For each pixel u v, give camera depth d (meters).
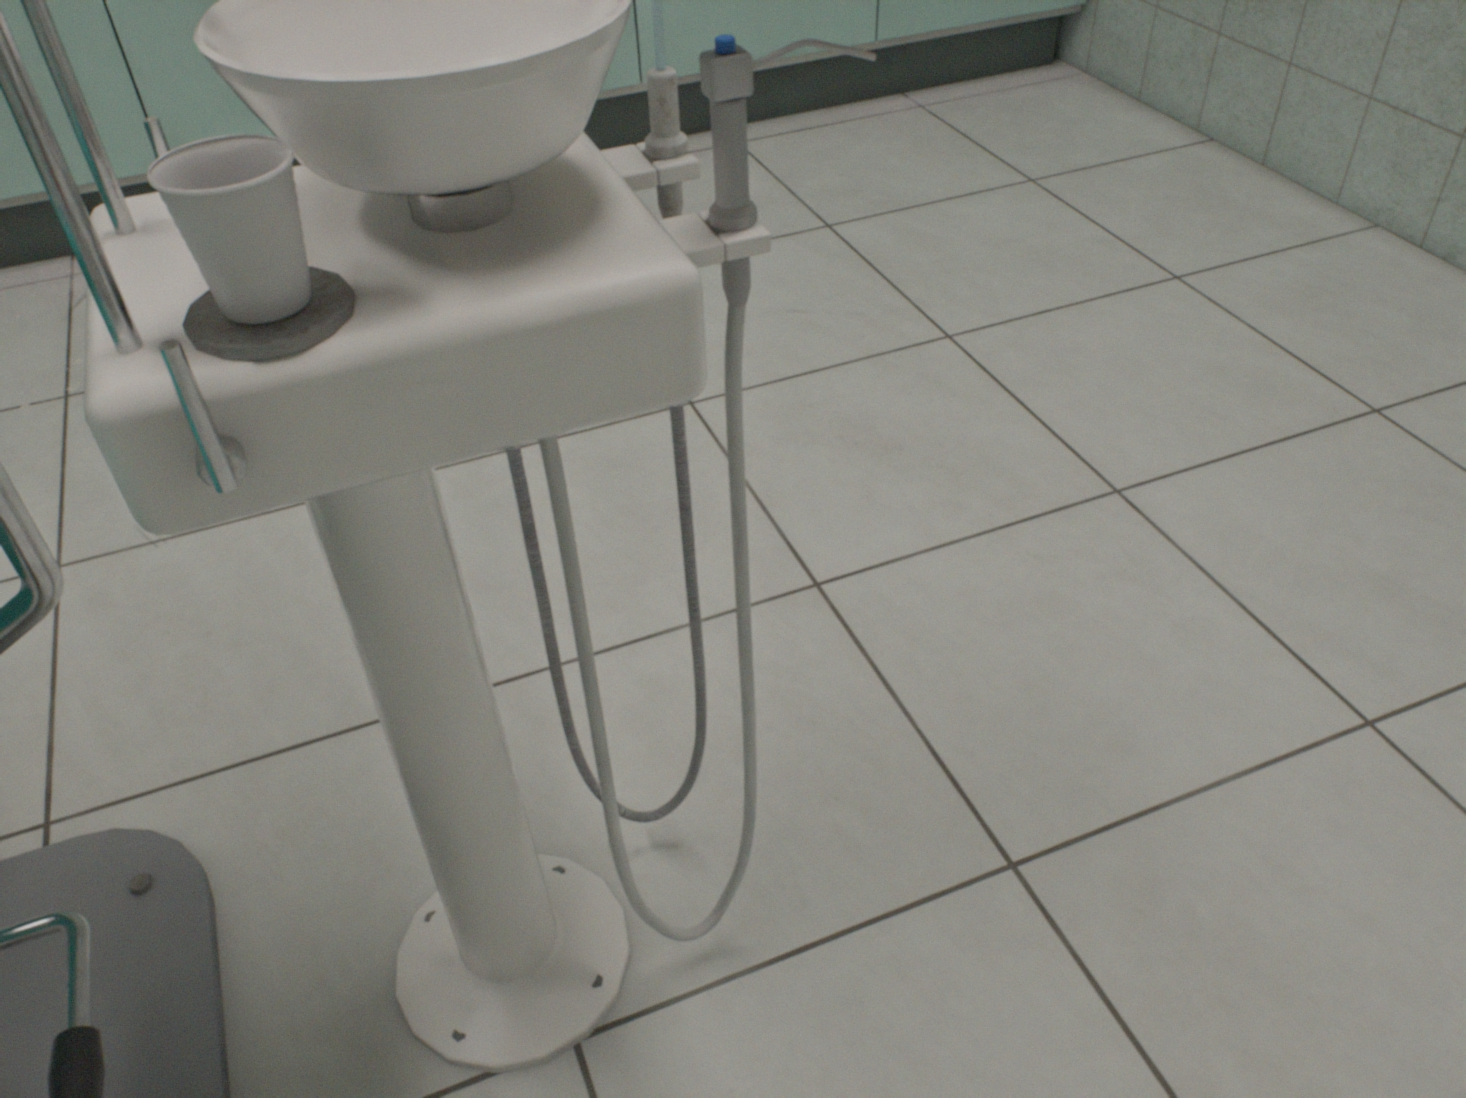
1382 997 1.042
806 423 1.740
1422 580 1.439
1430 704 1.291
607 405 0.618
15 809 1.257
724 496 1.617
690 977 1.082
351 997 1.080
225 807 1.249
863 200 2.304
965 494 1.600
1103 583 1.457
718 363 1.875
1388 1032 1.018
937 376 1.822
